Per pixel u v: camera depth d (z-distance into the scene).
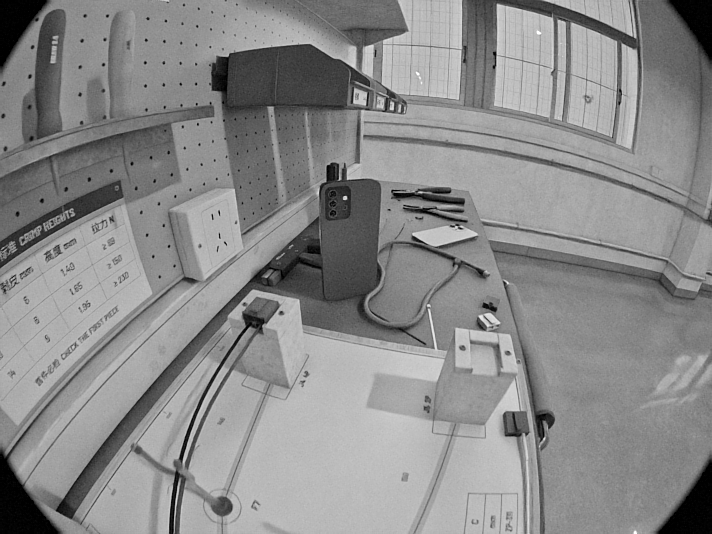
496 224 2.254
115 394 0.185
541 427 0.251
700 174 1.211
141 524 0.101
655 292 1.730
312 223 0.646
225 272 0.360
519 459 0.174
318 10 0.575
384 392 0.248
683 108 1.101
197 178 0.299
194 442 0.121
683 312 1.414
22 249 0.104
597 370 1.120
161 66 0.196
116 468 0.135
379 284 0.418
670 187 1.496
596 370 1.122
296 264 0.476
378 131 2.152
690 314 1.369
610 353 1.208
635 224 1.815
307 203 0.596
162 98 0.214
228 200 0.319
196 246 0.277
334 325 0.352
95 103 0.143
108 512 0.096
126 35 0.108
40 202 0.117
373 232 0.367
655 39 0.922
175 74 0.218
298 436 0.203
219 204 0.304
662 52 0.951
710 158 1.020
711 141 0.951
